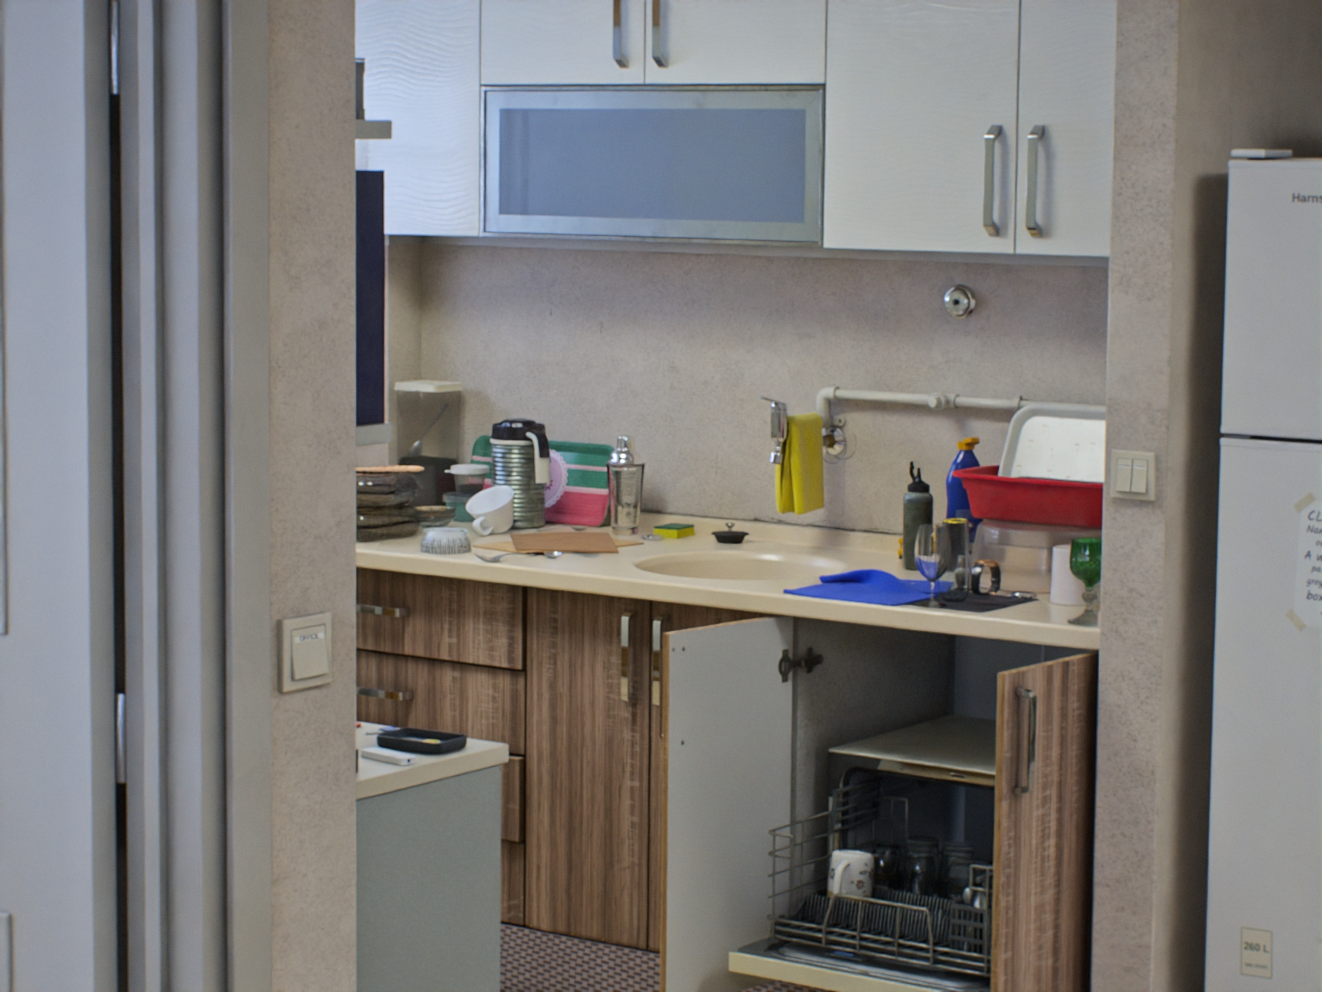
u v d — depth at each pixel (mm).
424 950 4055
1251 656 5282
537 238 6929
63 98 3403
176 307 3395
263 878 3502
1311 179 5148
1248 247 5223
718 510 6733
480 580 6243
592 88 6499
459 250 7085
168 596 3439
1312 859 5249
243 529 3434
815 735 5990
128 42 3403
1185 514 5388
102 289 3431
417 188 6792
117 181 3618
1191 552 5418
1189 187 5310
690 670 5694
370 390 3942
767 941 5782
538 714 6268
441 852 4069
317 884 3597
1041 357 6250
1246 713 5296
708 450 6735
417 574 6407
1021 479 5991
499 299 7030
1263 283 5212
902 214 6095
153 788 3457
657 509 6827
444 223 6757
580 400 6923
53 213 3426
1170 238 5276
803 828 5978
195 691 3427
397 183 6823
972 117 5987
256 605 3460
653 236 6443
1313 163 5143
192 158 3363
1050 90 5886
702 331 6718
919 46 6041
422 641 6414
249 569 3446
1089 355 6187
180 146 3372
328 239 3533
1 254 3472
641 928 6164
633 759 6140
